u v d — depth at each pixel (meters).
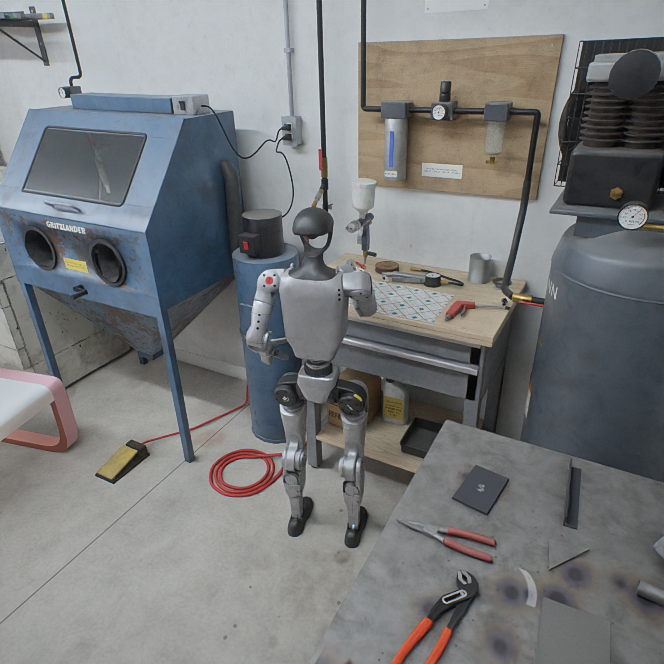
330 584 1.974
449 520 1.073
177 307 2.321
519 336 2.241
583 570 0.969
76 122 2.331
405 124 2.009
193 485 2.436
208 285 2.407
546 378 1.695
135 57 2.586
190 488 2.420
